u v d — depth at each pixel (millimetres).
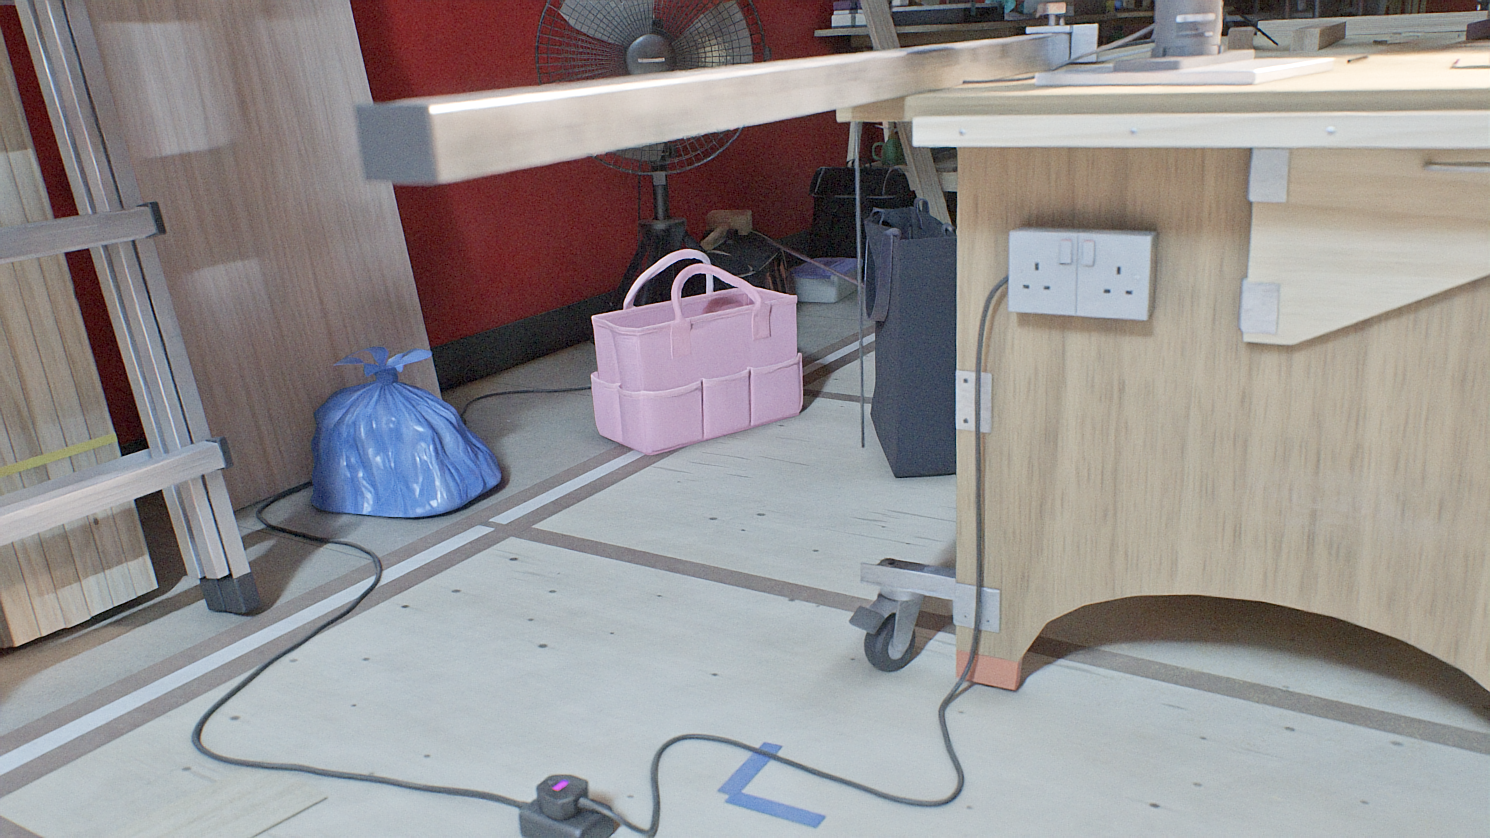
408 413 2241
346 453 2266
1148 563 1421
